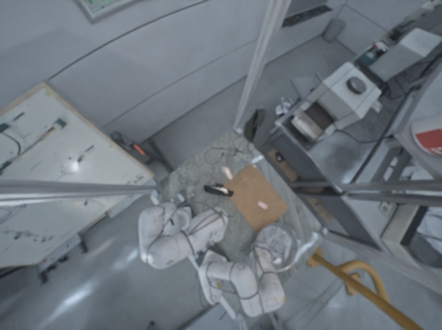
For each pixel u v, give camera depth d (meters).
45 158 0.691
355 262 1.136
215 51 1.429
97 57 0.798
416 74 1.296
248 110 2.089
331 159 0.961
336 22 2.291
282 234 0.809
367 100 0.741
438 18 1.157
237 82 2.256
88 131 0.764
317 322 1.262
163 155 1.872
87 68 0.807
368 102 0.737
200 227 0.418
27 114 0.553
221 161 0.986
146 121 1.642
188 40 1.129
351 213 1.002
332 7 2.035
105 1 0.594
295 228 0.849
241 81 2.263
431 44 0.925
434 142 0.401
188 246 0.389
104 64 0.862
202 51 1.324
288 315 1.298
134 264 1.469
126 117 1.384
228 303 0.722
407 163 0.678
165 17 0.863
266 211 0.880
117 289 1.379
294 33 2.080
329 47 2.624
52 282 1.367
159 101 1.518
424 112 0.498
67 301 1.313
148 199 1.698
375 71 1.205
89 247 1.509
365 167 0.943
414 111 0.481
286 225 0.856
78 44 0.673
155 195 0.880
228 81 2.099
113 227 1.590
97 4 0.584
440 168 0.416
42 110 0.584
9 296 1.318
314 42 2.655
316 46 2.612
